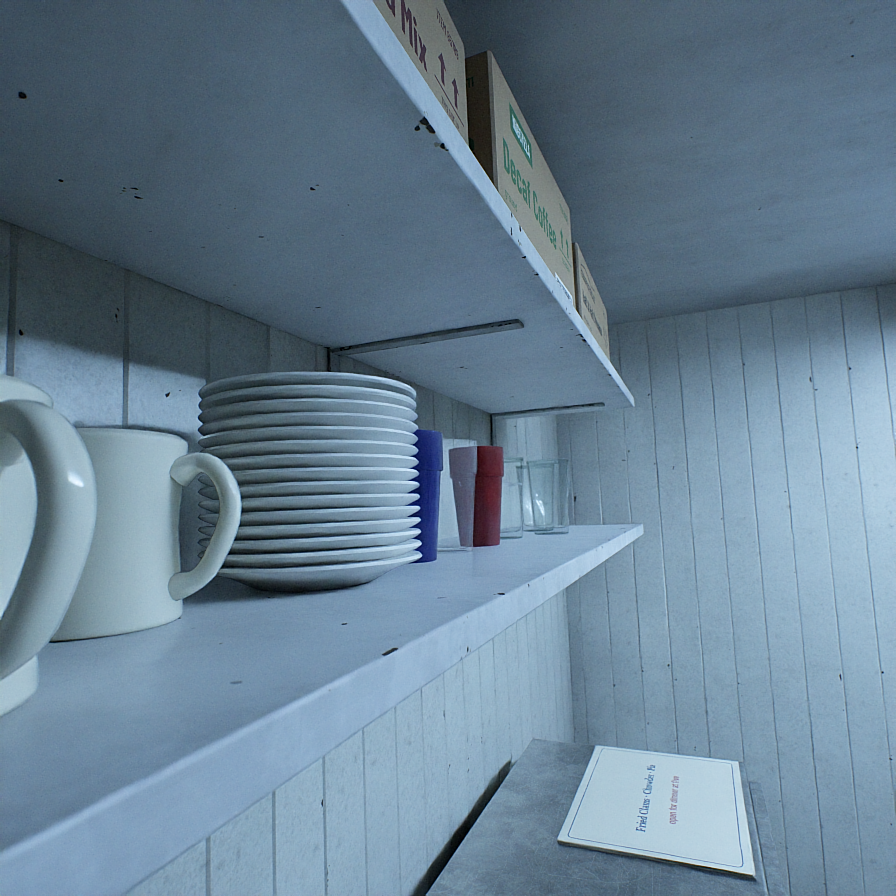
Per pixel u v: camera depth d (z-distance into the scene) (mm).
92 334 442
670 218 1180
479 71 549
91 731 156
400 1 383
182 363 519
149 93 276
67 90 272
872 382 1605
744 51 743
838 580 1601
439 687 957
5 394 172
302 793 625
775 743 1629
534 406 1223
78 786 124
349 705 198
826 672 1596
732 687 1678
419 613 308
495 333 688
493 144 540
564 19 682
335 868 667
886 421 1586
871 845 1531
